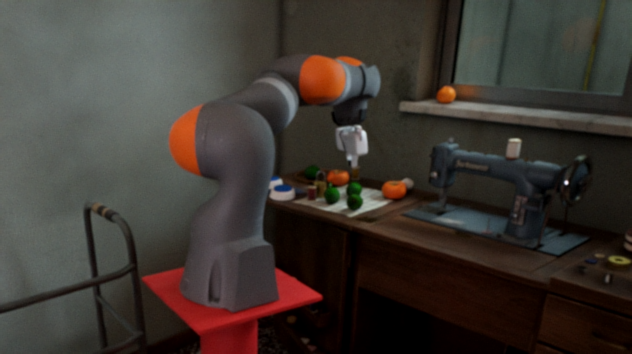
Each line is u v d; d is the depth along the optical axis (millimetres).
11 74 1914
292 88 1489
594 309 1348
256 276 1375
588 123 1668
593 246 1590
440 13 2031
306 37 2399
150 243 2446
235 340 1504
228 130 1279
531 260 1534
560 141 1765
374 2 2117
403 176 2225
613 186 1689
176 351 2688
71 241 2230
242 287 1369
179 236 2523
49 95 2008
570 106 1804
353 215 1915
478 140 1960
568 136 1744
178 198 2457
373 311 2016
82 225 2236
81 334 2388
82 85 2065
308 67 1560
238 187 1319
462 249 1622
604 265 1437
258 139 1284
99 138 2165
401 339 2180
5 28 1860
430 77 2109
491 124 1912
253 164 1295
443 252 1613
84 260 2289
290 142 2633
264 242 1372
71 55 2009
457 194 2073
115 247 2353
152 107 2253
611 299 1312
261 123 1302
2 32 1859
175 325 2668
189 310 1415
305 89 1575
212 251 1397
